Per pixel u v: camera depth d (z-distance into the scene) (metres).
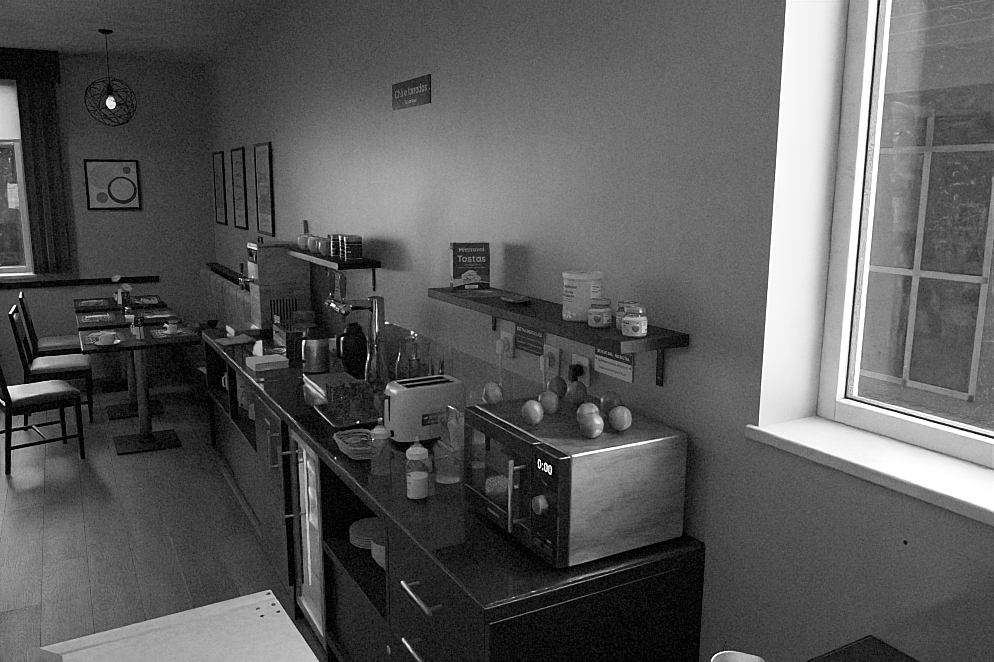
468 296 2.530
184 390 6.848
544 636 1.722
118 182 7.082
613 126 2.103
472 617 1.718
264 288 4.527
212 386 4.782
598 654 1.808
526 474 1.838
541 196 2.442
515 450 1.875
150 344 5.033
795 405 1.794
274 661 1.508
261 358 3.781
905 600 1.462
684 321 1.926
